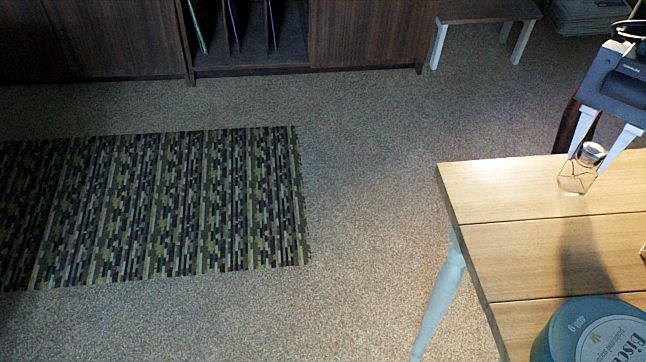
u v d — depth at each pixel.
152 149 1.987
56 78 2.181
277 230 1.775
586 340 0.701
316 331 1.560
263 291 1.635
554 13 2.582
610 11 2.487
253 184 1.897
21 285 1.620
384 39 2.142
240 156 1.982
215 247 1.724
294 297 1.626
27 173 1.892
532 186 0.965
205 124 2.088
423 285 1.670
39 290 1.616
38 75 2.078
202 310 1.589
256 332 1.551
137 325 1.554
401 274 1.692
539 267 0.857
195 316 1.576
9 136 2.006
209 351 1.512
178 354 1.504
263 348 1.522
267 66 2.195
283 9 2.445
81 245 1.713
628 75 0.799
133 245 1.719
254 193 1.871
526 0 2.275
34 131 2.027
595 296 0.742
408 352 1.532
